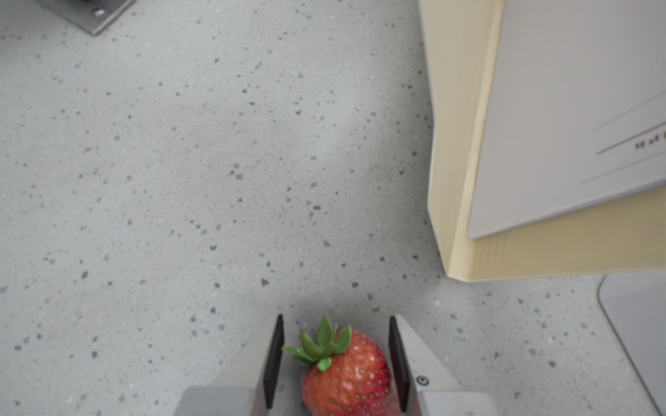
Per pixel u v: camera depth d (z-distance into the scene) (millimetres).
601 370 138
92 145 180
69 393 140
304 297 151
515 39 172
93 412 137
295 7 211
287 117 183
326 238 160
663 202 77
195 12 211
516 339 143
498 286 150
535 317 146
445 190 103
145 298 152
